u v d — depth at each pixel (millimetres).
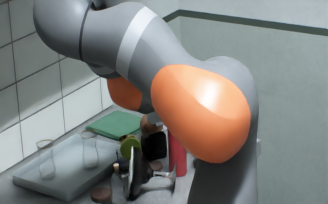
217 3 3039
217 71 1684
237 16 3000
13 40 2403
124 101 2136
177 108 1663
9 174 2412
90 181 2287
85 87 2709
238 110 1658
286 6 2866
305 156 2964
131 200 2211
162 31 1745
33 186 2296
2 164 2420
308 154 2955
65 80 2620
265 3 2915
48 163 2452
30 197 2270
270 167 3069
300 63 2886
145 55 1729
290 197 3046
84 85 2704
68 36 1782
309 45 2848
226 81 1673
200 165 1813
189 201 1799
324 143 2904
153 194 2233
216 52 3094
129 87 2119
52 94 2574
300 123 2944
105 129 2629
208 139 1639
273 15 2907
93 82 2742
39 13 1802
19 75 2440
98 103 2777
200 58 3147
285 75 2935
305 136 2944
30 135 2509
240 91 1679
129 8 1774
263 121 3039
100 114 2780
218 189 1761
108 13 1776
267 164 3074
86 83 2711
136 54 1739
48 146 2573
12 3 2383
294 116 2953
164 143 2430
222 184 1764
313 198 2986
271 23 2919
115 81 2121
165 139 2436
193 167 2363
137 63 1740
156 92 1709
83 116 2717
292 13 2859
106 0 1885
